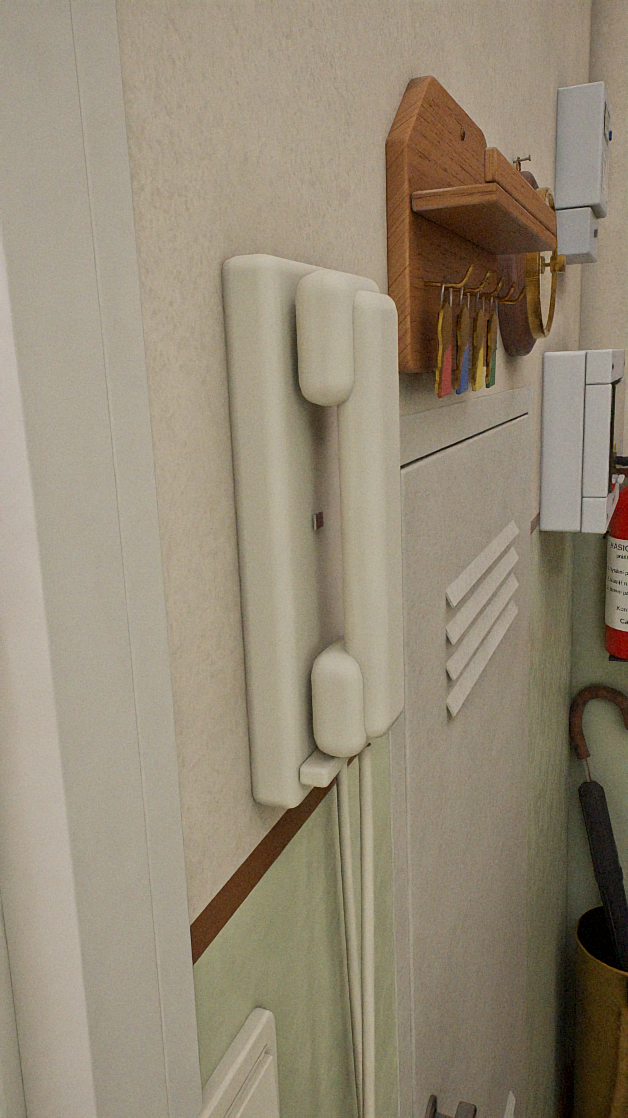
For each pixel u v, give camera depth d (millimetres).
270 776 343
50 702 227
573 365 1045
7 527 220
